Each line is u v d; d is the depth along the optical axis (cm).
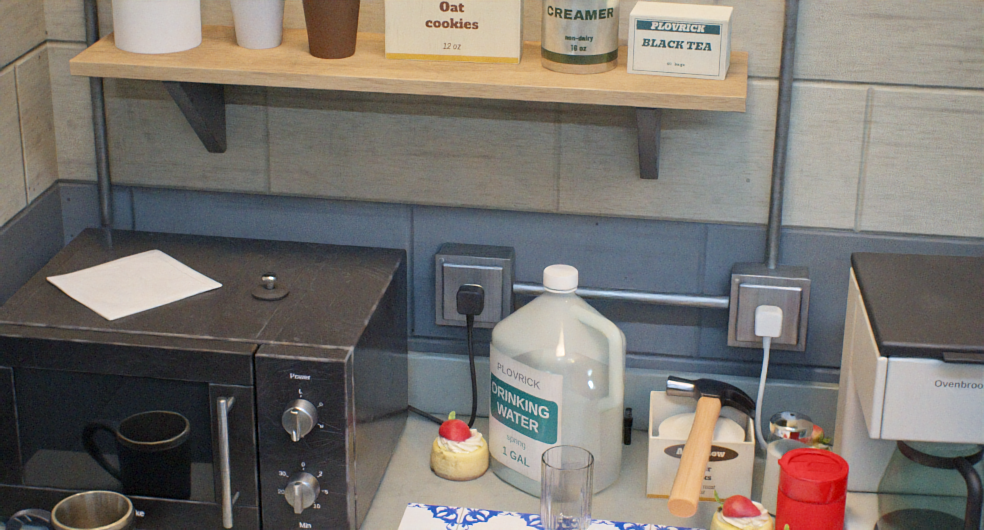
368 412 208.3
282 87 228.2
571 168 226.1
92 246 226.2
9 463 206.6
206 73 206.5
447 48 209.4
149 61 208.7
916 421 187.5
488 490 220.1
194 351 196.9
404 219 232.5
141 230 239.3
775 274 222.1
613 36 205.7
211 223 237.2
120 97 232.4
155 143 234.1
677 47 203.4
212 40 218.6
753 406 219.4
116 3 211.9
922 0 210.9
